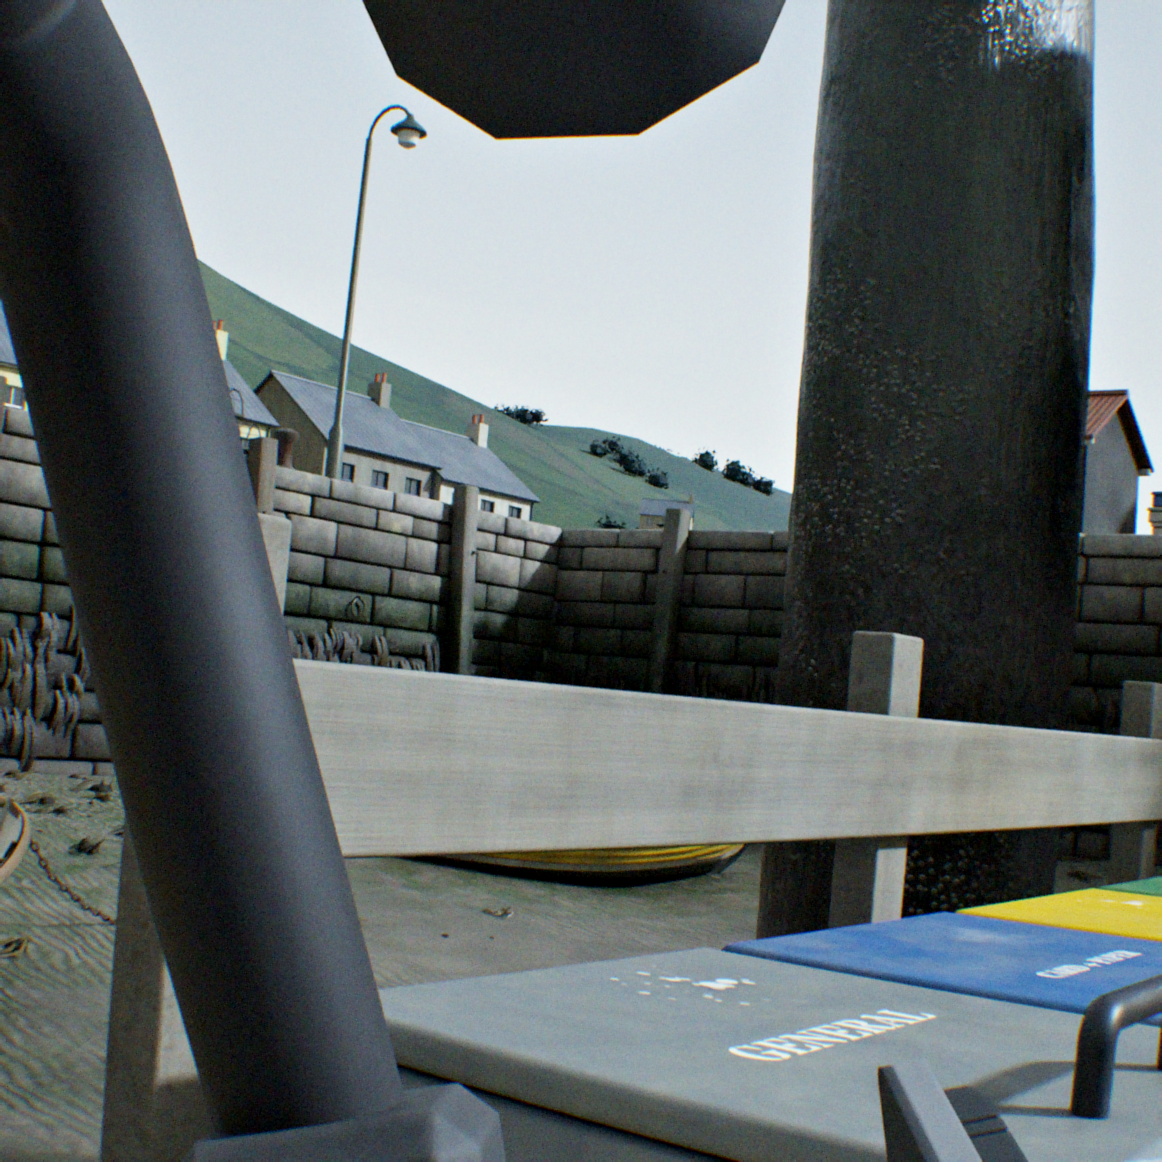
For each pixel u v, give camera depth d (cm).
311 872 5.7
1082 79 218.3
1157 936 122.0
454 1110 5.9
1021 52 212.0
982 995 91.6
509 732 91.3
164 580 5.6
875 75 217.5
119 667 5.6
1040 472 209.1
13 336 5.7
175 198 5.8
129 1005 75.3
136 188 5.5
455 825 87.8
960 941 112.1
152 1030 74.1
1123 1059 73.3
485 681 89.6
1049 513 210.1
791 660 220.7
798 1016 79.5
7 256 5.5
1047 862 211.8
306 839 5.8
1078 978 98.0
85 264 5.5
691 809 106.6
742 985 87.5
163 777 5.6
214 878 5.6
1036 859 209.0
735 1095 61.8
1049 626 210.5
